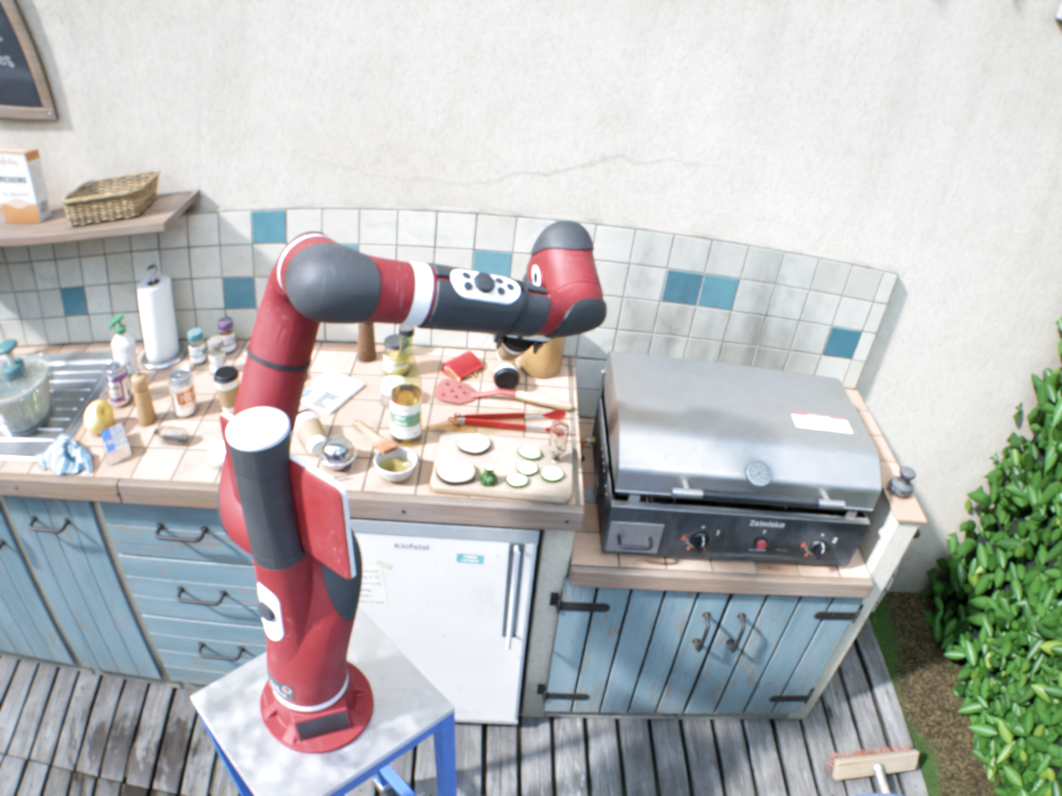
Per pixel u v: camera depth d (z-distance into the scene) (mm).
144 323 1668
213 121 1468
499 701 2089
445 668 1964
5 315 1660
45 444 1473
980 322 2102
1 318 1663
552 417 1833
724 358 2111
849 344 2105
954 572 2705
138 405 1536
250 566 1695
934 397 2293
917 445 2428
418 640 1874
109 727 1885
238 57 1362
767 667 2147
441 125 1599
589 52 1508
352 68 1454
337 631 1086
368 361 1896
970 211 1841
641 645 2016
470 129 1617
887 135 1686
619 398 1744
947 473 2528
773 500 1665
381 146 1614
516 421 1810
